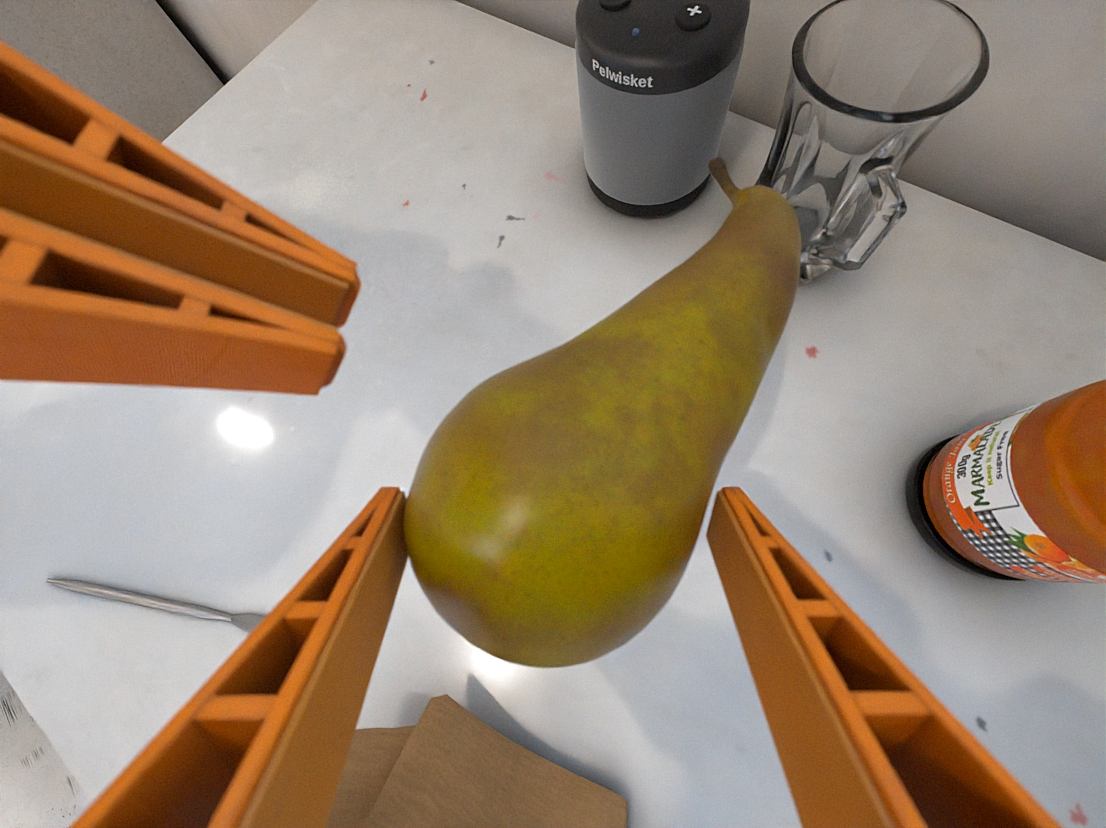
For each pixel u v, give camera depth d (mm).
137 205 58
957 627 200
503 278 282
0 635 250
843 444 229
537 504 72
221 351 61
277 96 357
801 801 65
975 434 186
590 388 82
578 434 76
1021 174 251
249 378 69
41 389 298
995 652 196
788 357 246
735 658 207
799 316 252
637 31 198
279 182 329
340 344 68
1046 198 253
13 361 55
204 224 62
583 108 238
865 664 67
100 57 736
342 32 371
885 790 51
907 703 59
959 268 250
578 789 189
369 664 80
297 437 266
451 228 298
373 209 311
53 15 676
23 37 666
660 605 86
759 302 96
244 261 66
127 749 225
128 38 749
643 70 198
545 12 351
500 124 321
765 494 226
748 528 88
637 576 76
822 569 213
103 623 246
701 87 206
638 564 75
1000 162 253
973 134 250
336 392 272
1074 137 227
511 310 275
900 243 258
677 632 213
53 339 53
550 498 72
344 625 70
